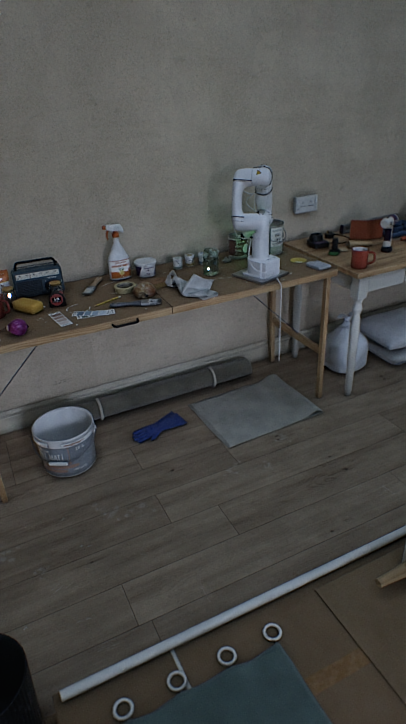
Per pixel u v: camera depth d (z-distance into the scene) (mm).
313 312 3400
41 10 2078
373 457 2474
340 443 2576
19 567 2006
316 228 3125
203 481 2382
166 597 1862
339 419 2751
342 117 2882
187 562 1991
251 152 2732
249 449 2568
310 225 3096
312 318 3419
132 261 2699
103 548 2069
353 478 2354
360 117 2932
